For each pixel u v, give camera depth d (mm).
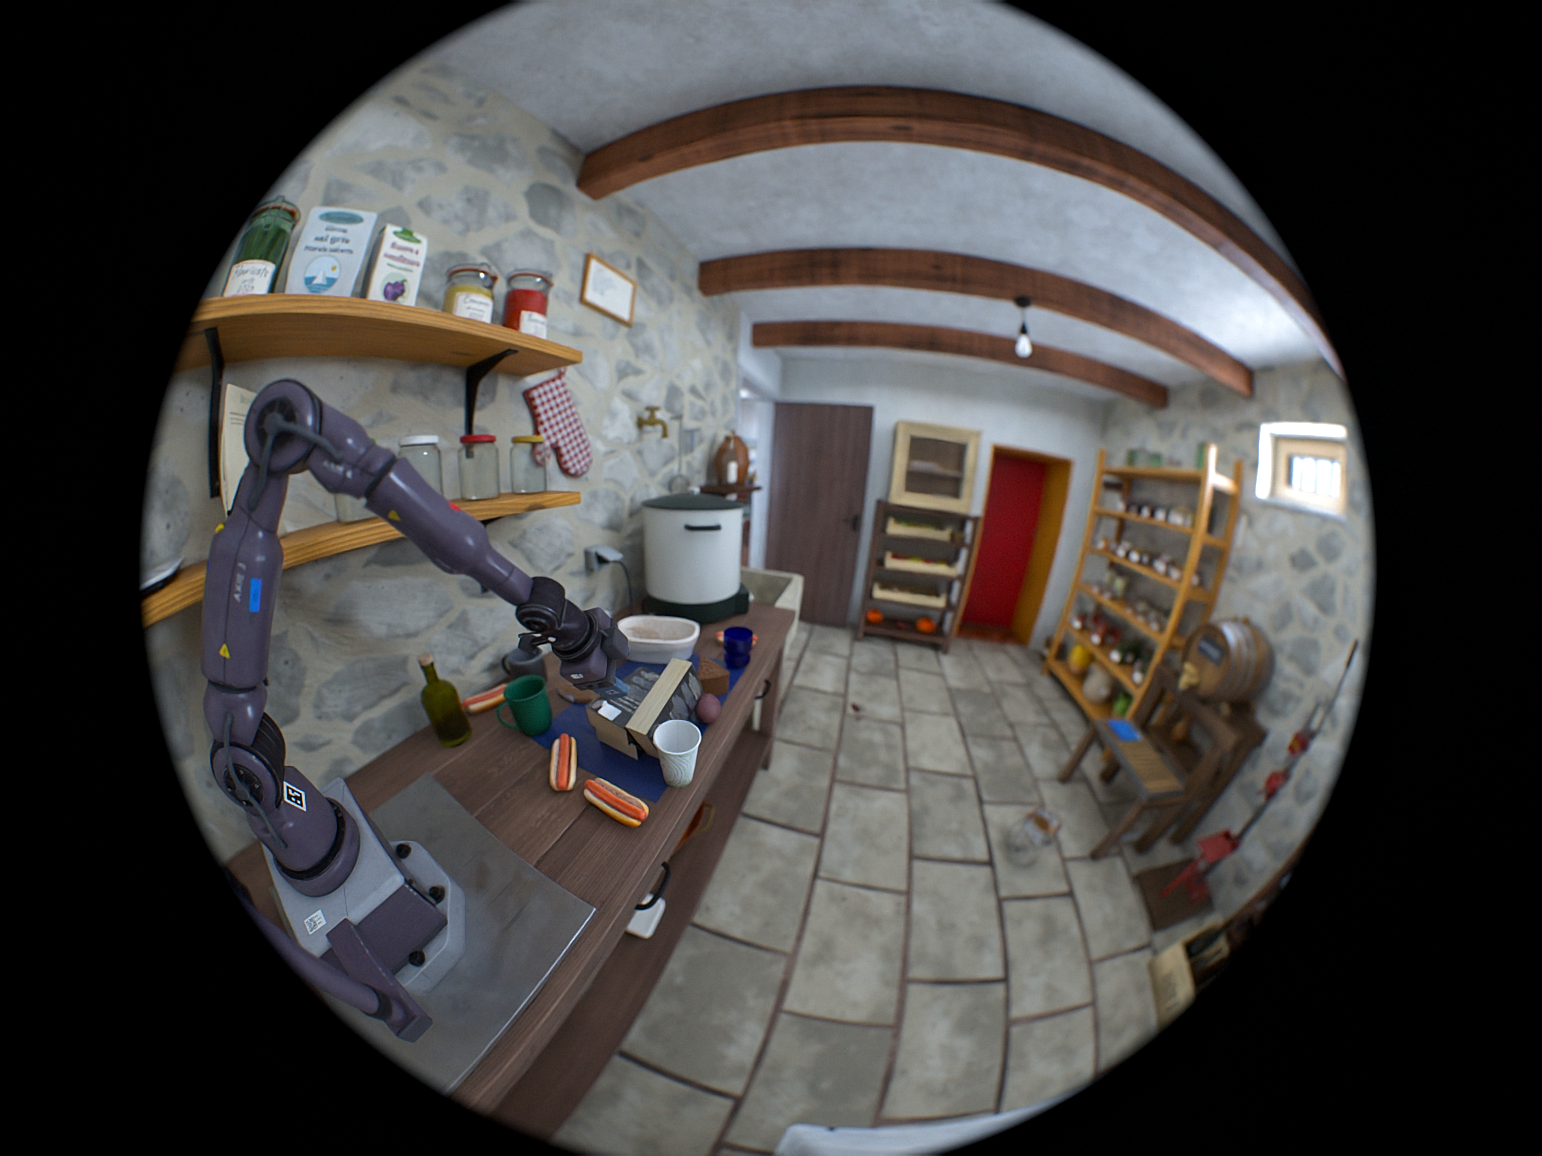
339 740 322
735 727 718
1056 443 2223
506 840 359
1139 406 1516
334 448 132
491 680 710
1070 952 445
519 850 351
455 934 173
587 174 536
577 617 360
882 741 1715
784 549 3045
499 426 647
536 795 457
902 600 2677
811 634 2949
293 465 106
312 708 279
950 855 1015
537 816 418
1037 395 2174
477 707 596
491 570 269
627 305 923
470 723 572
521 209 463
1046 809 925
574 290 722
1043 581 2607
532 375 695
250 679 77
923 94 270
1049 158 269
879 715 1929
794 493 2881
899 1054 311
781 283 1222
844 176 662
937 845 1073
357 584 388
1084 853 825
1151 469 1236
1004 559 3011
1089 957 383
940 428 2217
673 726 557
